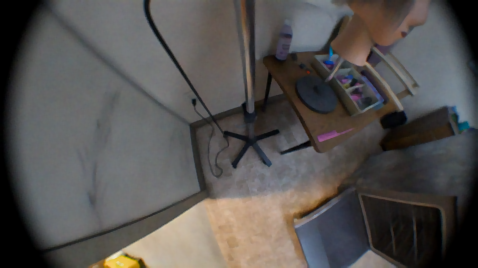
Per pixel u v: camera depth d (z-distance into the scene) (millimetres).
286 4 250
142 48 245
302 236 439
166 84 448
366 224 343
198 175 739
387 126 697
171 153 532
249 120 361
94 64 144
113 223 115
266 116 960
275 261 483
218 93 669
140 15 150
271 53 486
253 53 141
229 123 966
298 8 265
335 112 331
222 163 840
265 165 806
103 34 119
